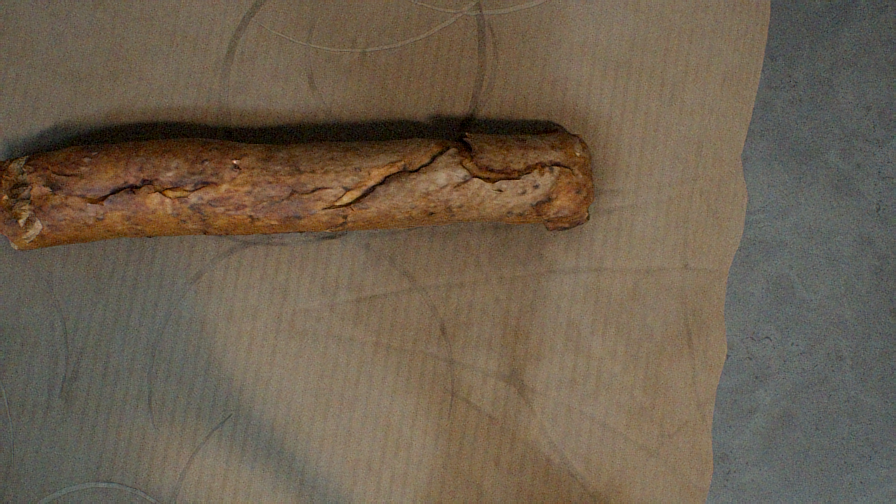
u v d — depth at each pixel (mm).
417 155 650
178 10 705
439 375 675
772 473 1428
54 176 648
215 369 674
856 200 1480
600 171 694
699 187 697
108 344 675
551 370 676
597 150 696
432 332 678
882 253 1470
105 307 678
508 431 671
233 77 699
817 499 1425
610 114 699
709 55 708
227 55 701
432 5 707
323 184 647
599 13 708
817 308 1459
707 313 693
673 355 681
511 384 675
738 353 1449
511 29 706
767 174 1483
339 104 698
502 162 647
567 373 676
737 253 1468
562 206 661
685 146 699
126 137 693
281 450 667
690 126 701
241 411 670
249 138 694
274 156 653
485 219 664
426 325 679
